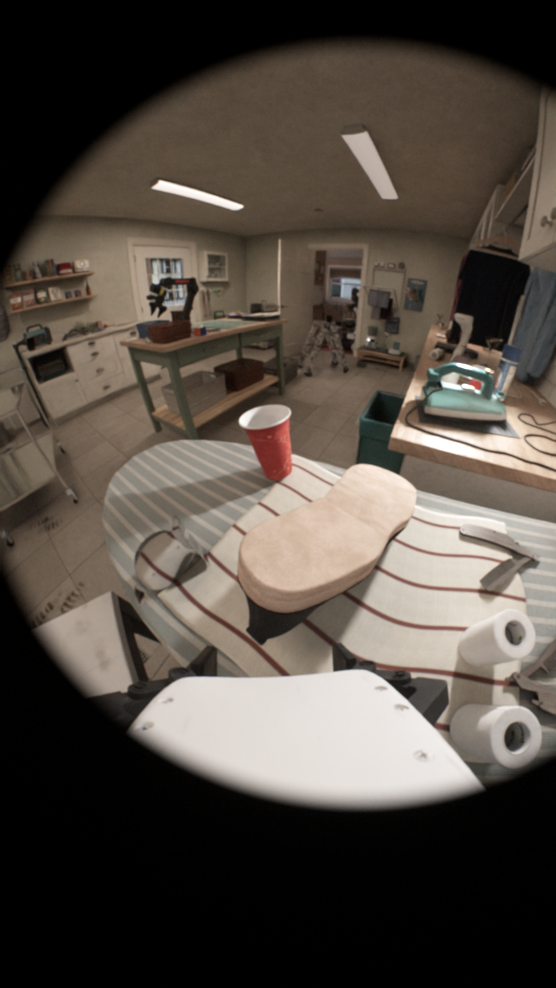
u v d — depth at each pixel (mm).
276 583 117
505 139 758
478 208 1832
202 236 3029
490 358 1517
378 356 3967
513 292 1252
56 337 1545
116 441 1569
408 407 642
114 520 234
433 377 572
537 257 575
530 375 987
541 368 887
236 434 1921
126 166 858
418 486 549
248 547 135
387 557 269
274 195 2027
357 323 4177
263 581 115
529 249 583
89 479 1158
